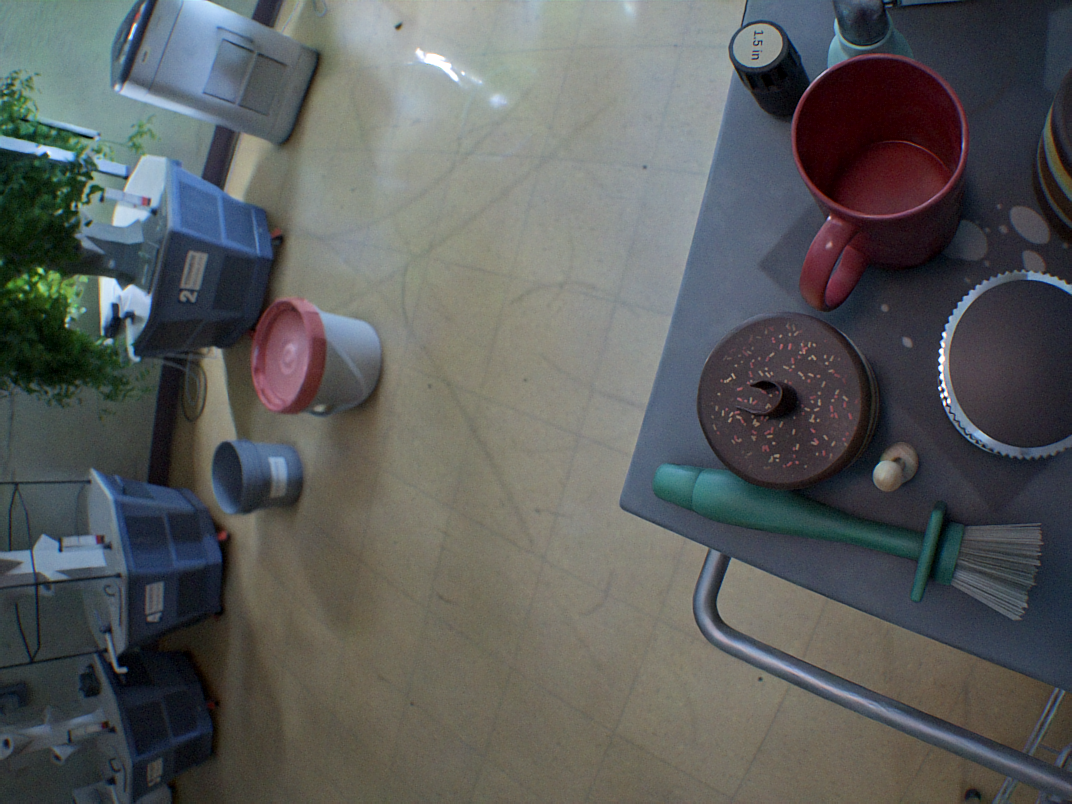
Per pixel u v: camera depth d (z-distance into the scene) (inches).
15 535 82.68
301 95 83.27
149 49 63.56
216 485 74.74
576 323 54.21
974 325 8.62
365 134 74.27
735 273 14.37
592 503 52.21
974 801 30.65
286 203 84.28
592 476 52.38
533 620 55.01
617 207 52.39
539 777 53.44
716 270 14.66
